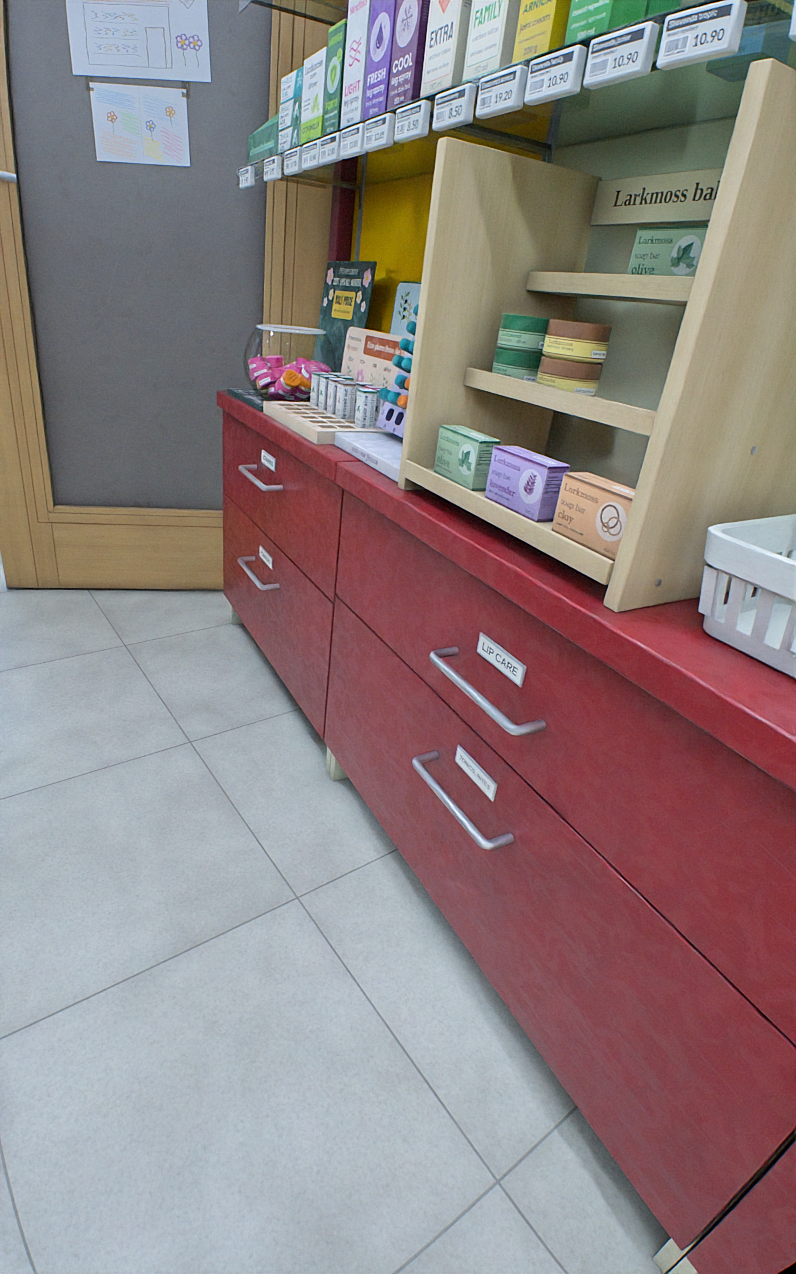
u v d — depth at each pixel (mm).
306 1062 786
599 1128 656
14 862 1008
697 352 470
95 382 1655
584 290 726
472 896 821
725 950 496
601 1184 695
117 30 1335
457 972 917
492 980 805
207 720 1394
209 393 1719
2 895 952
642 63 484
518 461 694
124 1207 636
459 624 768
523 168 736
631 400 848
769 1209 481
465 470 778
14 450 1679
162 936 922
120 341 1621
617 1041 617
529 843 702
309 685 1250
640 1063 593
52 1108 710
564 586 611
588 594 599
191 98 1417
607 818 593
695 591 610
